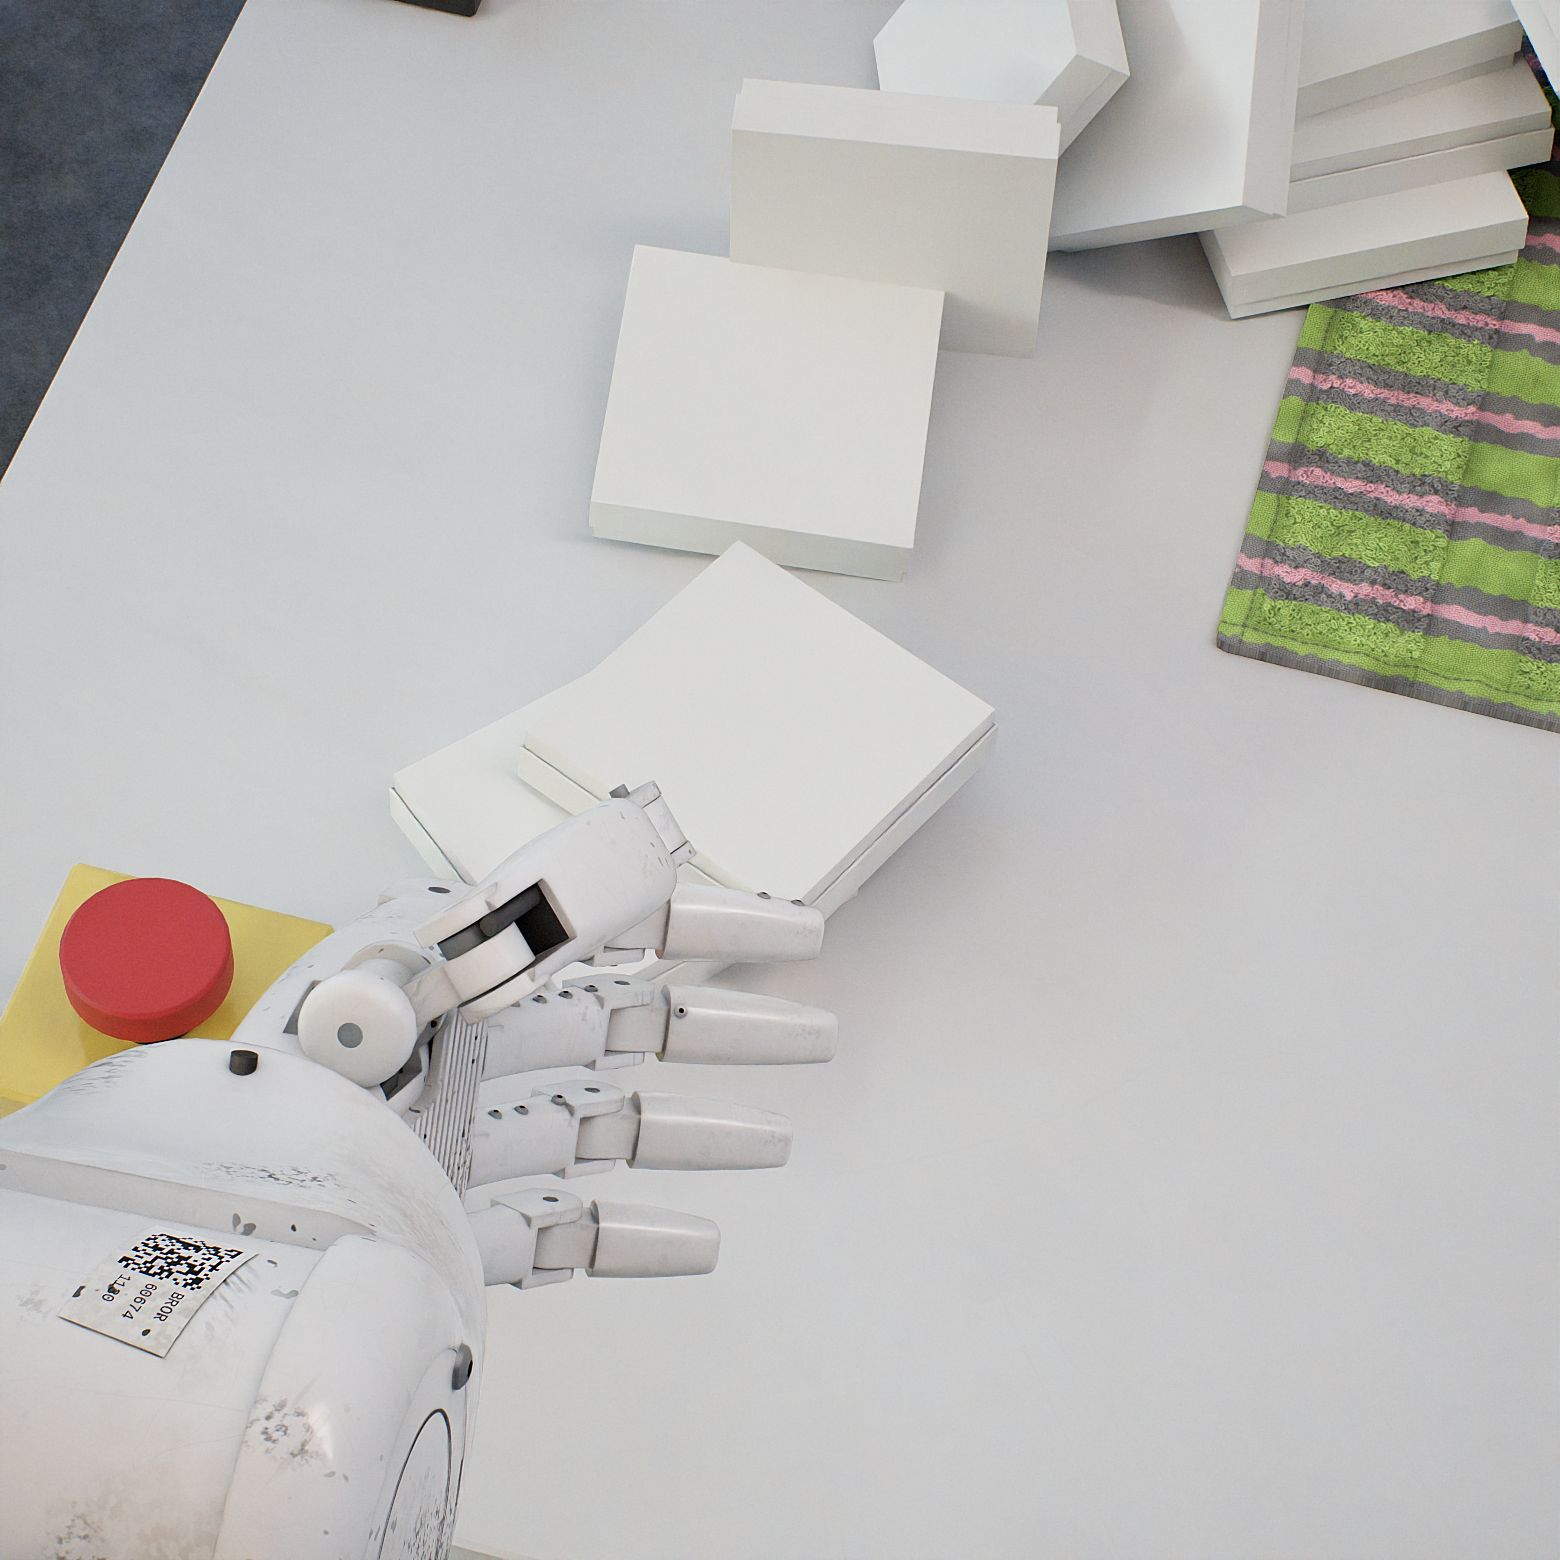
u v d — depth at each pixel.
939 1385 0.977
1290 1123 1.023
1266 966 1.051
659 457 1.113
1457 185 1.181
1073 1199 1.009
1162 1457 0.968
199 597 1.112
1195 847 1.072
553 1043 0.718
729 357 1.132
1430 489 1.142
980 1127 1.020
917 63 1.206
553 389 1.160
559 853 0.629
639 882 0.635
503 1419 0.969
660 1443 0.966
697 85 1.233
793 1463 0.964
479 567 1.121
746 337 1.136
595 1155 0.735
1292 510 1.136
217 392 1.156
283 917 0.986
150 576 1.116
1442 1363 0.985
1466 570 1.125
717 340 1.134
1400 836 1.076
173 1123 0.572
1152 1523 0.958
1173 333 1.179
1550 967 1.053
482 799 1.051
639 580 1.120
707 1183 1.008
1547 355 1.173
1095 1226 1.004
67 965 0.947
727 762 1.036
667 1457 0.964
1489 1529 0.959
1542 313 1.182
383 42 1.240
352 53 1.237
